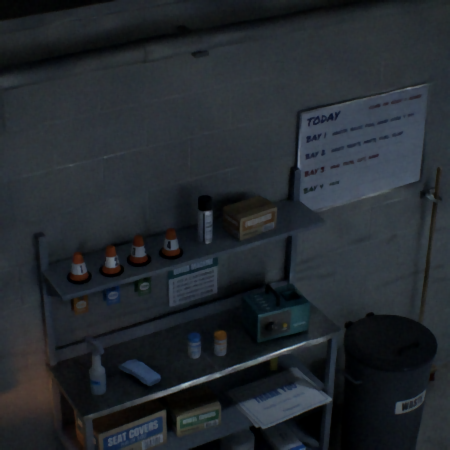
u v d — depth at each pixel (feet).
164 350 15.980
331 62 15.898
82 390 15.145
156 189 15.349
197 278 16.433
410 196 17.996
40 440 16.353
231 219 15.530
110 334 15.983
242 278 16.927
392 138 17.131
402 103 16.904
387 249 18.289
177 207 15.676
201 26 14.512
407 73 16.744
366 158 17.040
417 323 17.688
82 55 13.132
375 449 17.638
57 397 15.934
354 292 18.358
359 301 18.523
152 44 13.494
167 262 15.004
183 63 14.635
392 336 17.277
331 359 16.691
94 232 15.150
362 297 18.516
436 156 17.888
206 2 14.381
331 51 15.804
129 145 14.794
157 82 14.566
